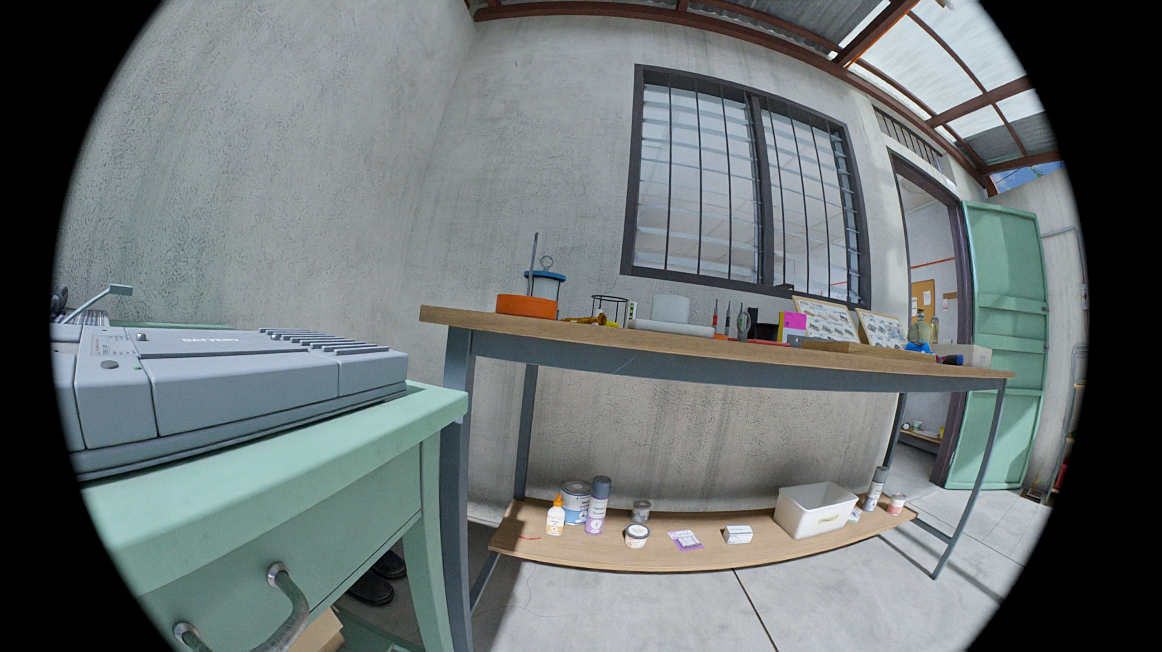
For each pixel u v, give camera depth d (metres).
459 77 1.203
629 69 1.136
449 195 1.172
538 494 1.098
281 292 0.593
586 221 1.123
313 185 0.632
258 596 0.066
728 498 1.036
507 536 0.778
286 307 0.616
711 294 1.077
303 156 0.564
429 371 1.150
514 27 1.198
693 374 0.415
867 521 0.682
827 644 0.324
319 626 0.209
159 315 0.234
